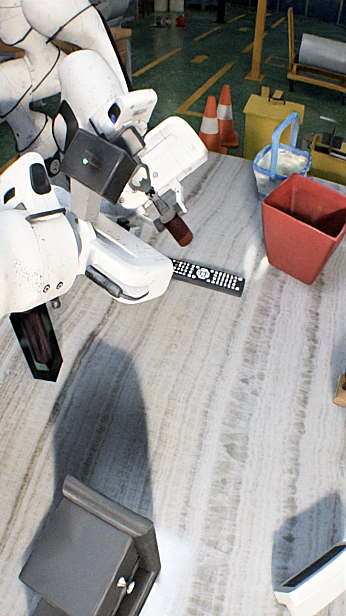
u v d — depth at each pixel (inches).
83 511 15.01
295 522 22.38
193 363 30.16
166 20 269.84
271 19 324.08
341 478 24.12
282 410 27.57
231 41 234.52
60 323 32.49
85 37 23.45
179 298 34.54
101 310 33.50
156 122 132.86
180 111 140.40
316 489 23.72
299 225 31.43
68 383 28.75
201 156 21.08
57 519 14.73
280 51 223.07
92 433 26.23
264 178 42.16
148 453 25.42
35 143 36.27
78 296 34.53
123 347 31.02
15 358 30.05
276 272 37.00
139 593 19.08
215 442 26.00
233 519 22.62
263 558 21.03
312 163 103.03
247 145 105.28
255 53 166.12
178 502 23.32
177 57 198.09
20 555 20.65
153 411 27.46
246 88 163.05
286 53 220.46
